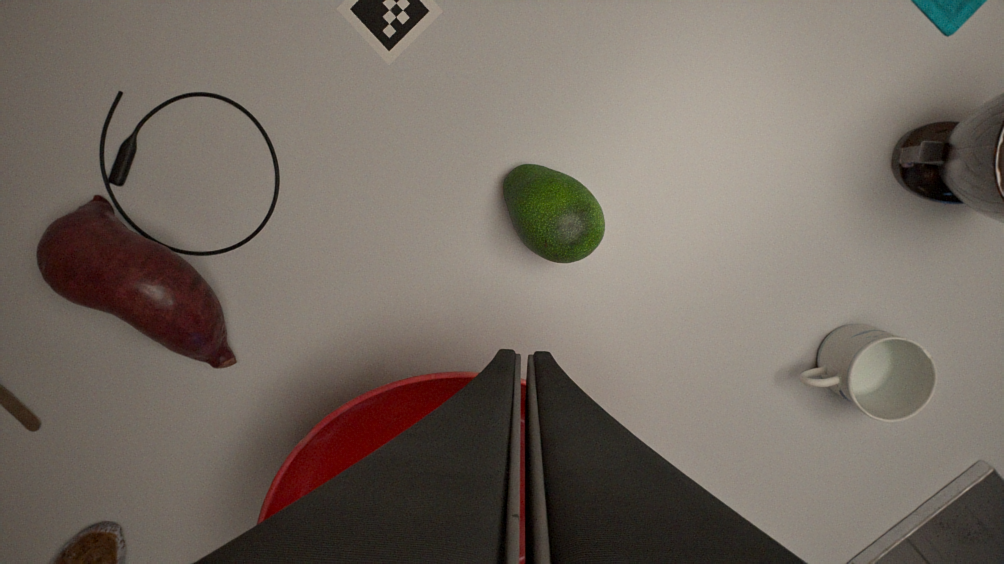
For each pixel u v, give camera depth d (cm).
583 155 57.8
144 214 59.7
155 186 59.3
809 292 58.4
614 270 58.8
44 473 62.8
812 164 57.2
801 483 60.4
